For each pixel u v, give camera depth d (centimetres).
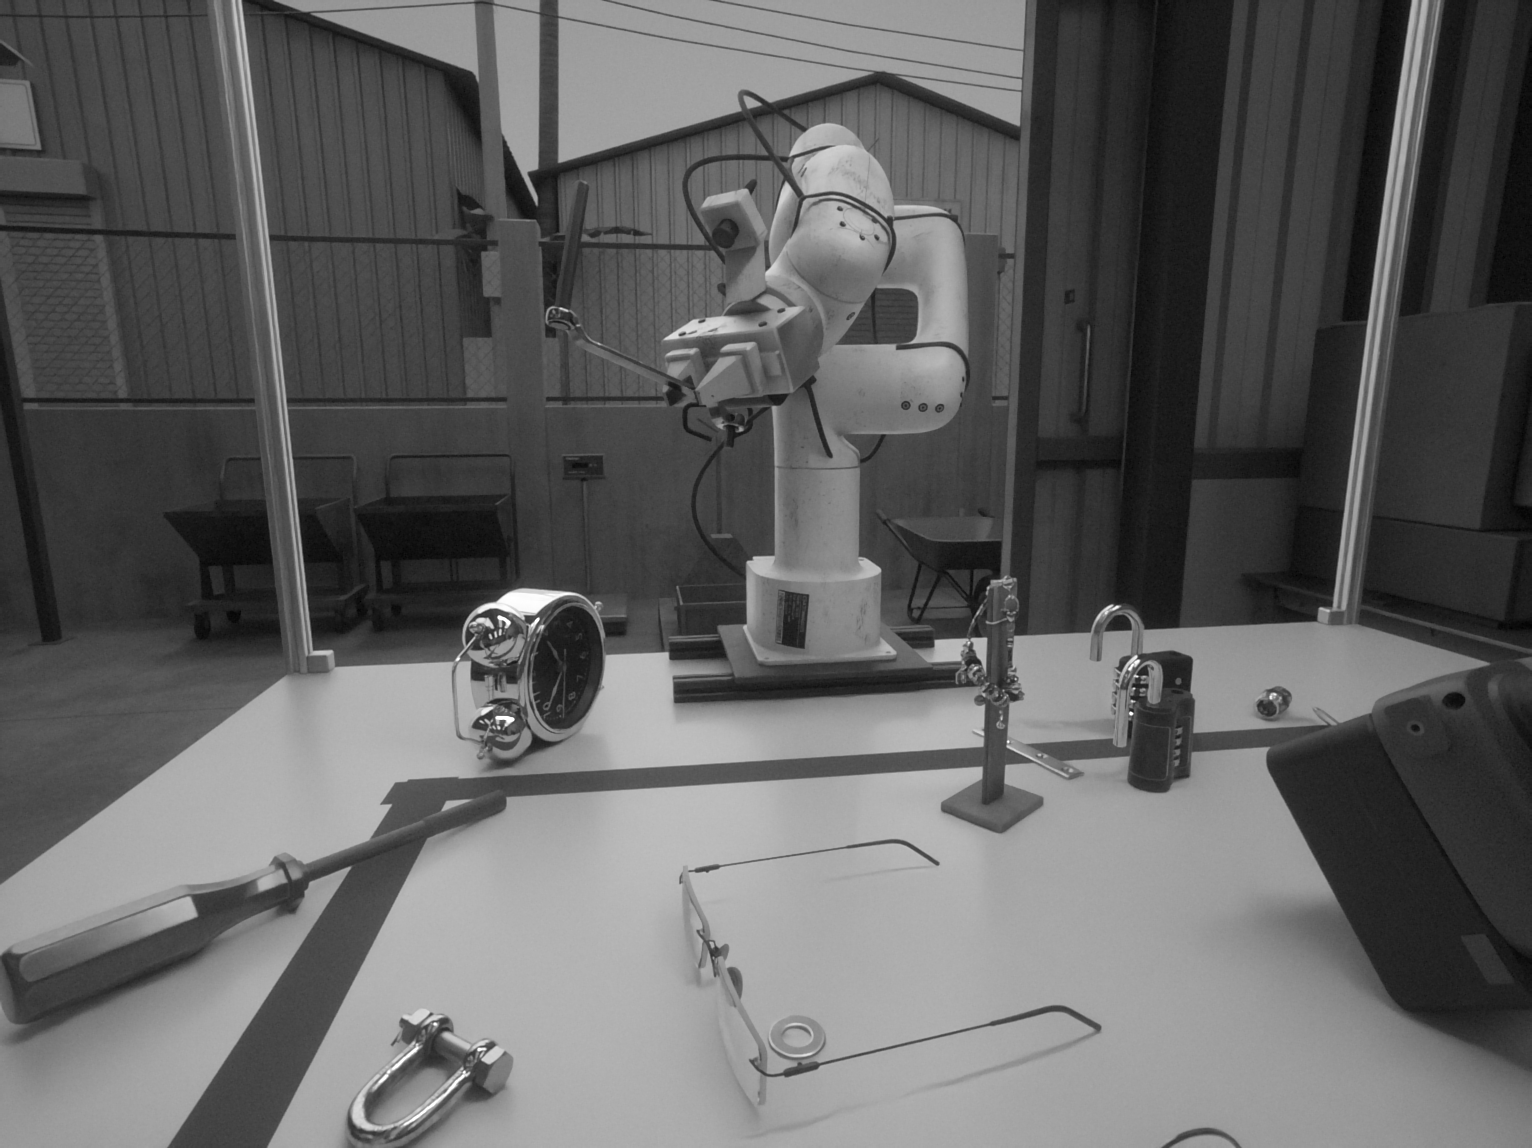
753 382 56.2
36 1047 33.8
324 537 432.9
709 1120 30.0
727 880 45.4
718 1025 34.6
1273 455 176.2
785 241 70.1
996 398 543.2
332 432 478.8
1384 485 149.8
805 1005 35.8
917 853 48.1
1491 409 131.1
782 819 52.2
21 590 468.0
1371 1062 32.7
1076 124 176.9
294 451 477.4
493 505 428.7
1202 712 70.1
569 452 501.9
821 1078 31.8
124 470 465.3
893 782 57.3
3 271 449.2
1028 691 75.7
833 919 41.9
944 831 50.6
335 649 416.3
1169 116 162.4
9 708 335.4
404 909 42.8
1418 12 87.6
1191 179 162.7
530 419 494.9
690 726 67.7
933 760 60.8
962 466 542.5
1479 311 132.5
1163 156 164.6
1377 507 151.4
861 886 44.8
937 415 73.2
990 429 541.4
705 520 522.3
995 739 52.3
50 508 462.9
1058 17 167.6
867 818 52.3
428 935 40.6
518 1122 29.9
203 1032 34.4
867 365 72.8
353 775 58.6
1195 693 74.8
